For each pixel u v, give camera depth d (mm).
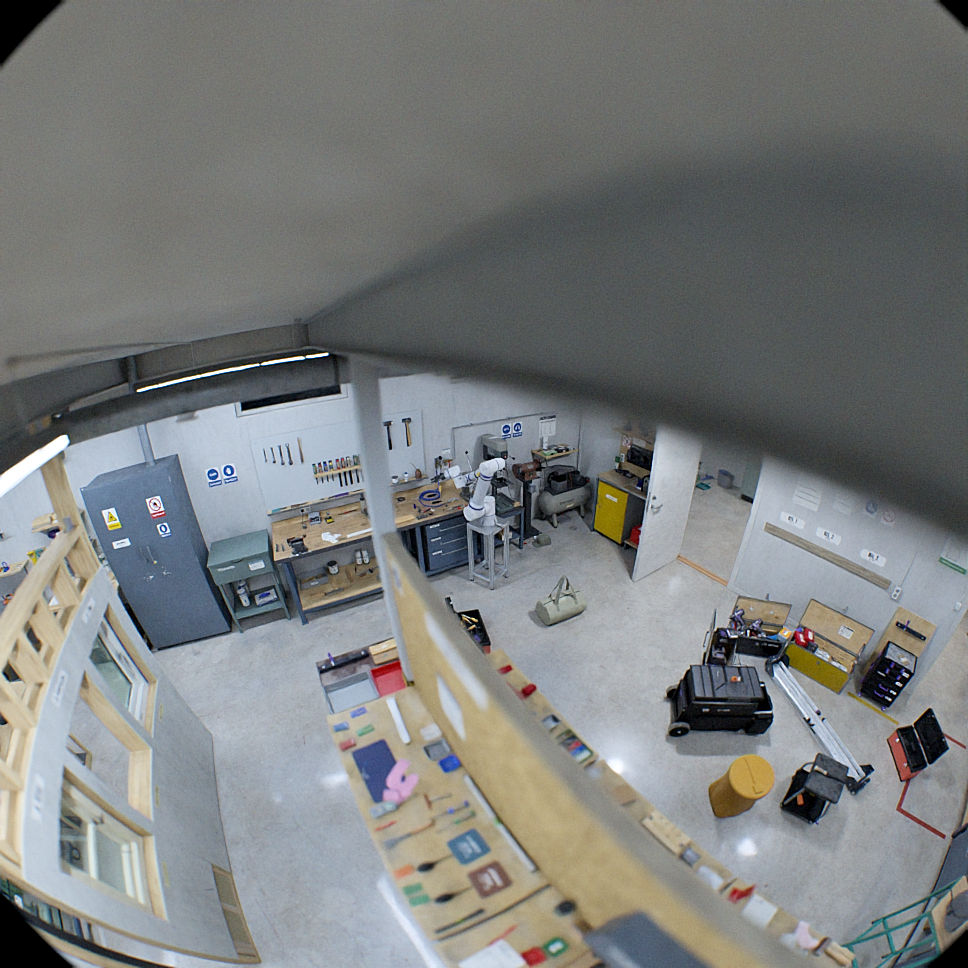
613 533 5099
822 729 2054
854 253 168
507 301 545
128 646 1575
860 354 190
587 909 782
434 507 4263
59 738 582
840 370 207
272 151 174
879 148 91
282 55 81
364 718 1842
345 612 3866
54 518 2110
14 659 568
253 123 132
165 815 1001
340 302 1435
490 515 4082
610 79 124
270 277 665
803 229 195
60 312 325
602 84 130
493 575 4227
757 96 103
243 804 1723
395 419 4151
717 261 269
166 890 566
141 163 116
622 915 571
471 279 617
